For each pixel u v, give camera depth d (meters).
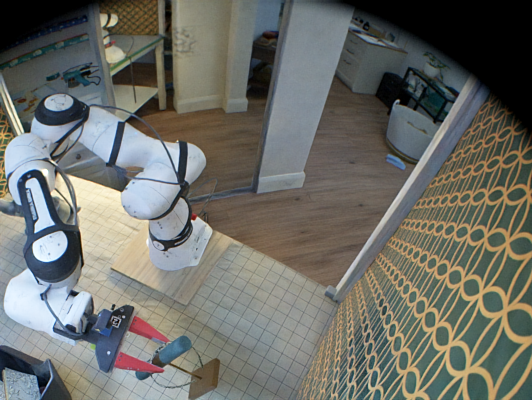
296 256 2.053
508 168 0.207
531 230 0.159
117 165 0.741
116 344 0.678
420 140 2.065
